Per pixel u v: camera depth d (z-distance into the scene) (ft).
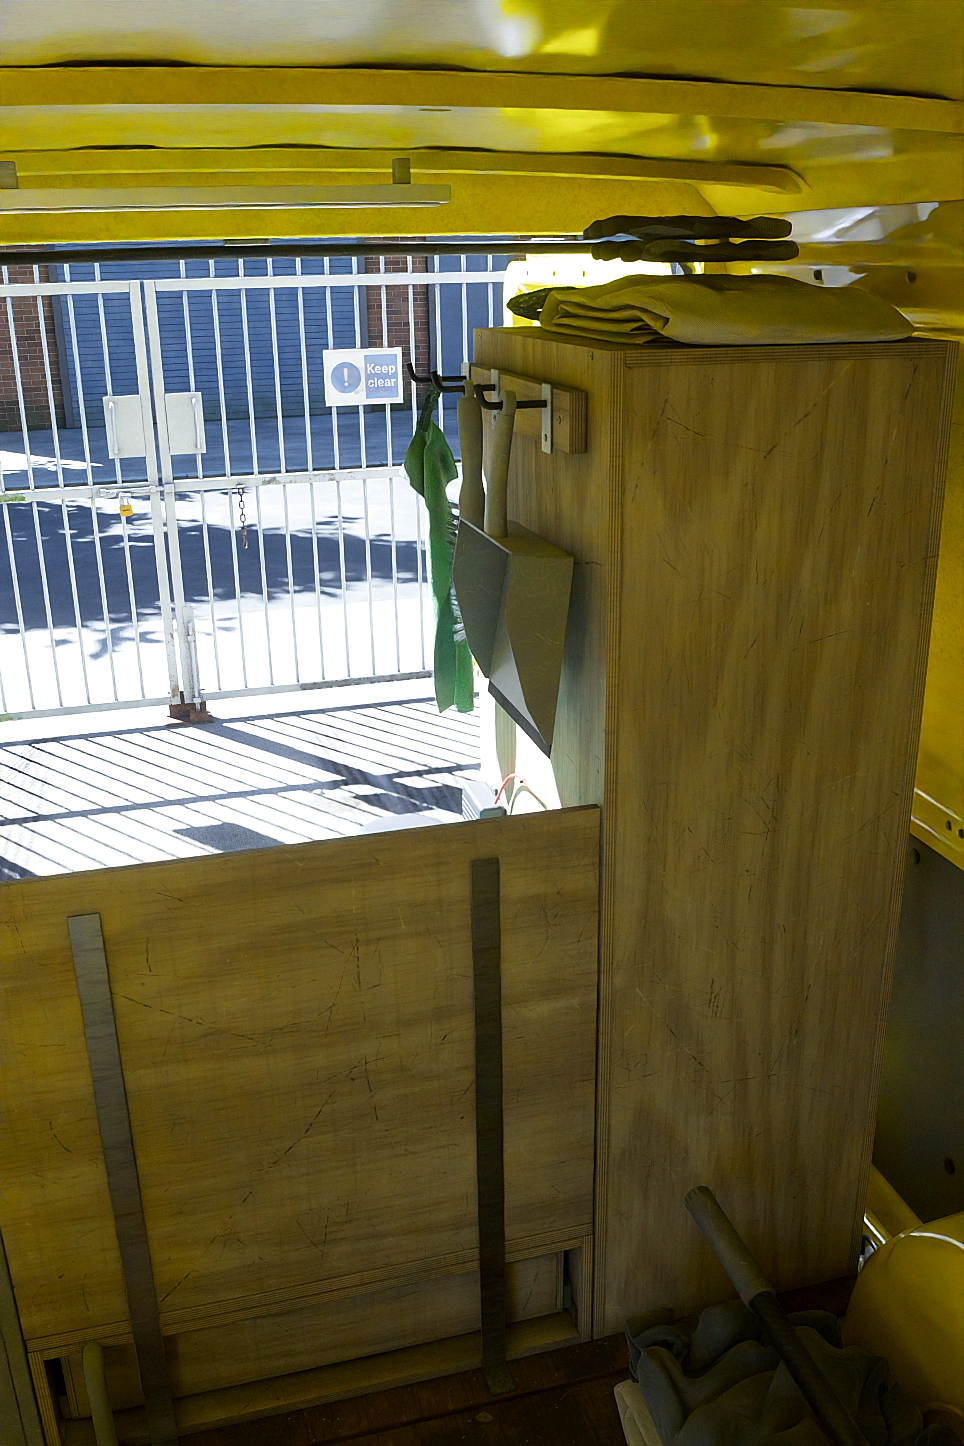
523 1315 5.172
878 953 4.930
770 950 4.778
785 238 5.480
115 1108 4.221
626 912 4.541
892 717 4.582
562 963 4.534
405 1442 4.714
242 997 4.229
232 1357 4.836
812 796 4.598
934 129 3.128
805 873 4.704
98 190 4.109
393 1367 5.019
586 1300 5.106
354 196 4.331
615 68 2.692
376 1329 4.984
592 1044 4.689
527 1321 5.234
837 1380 4.286
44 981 4.017
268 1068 4.346
